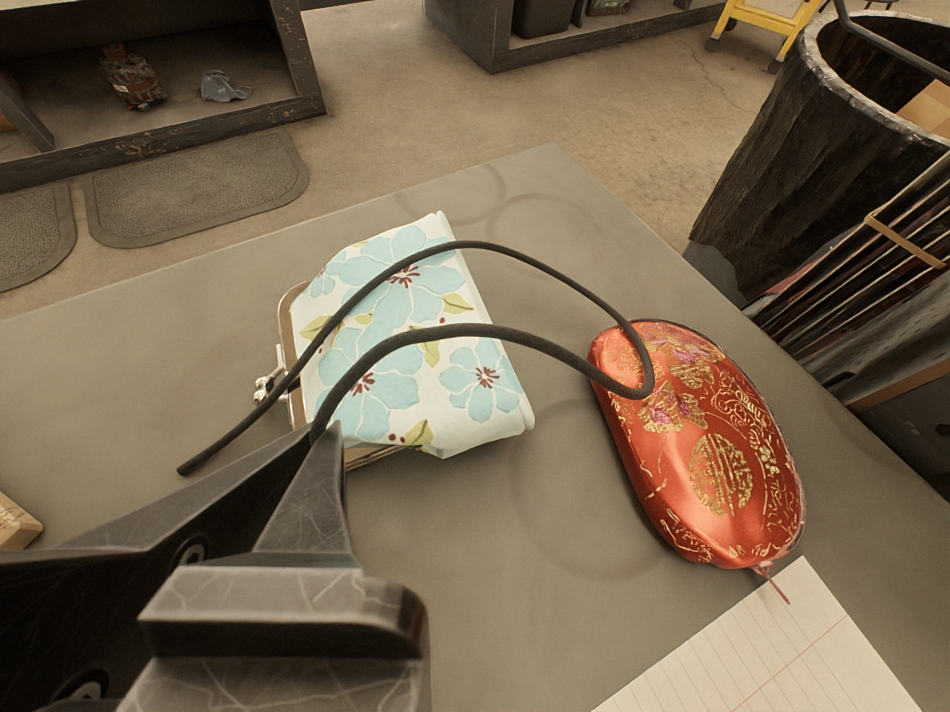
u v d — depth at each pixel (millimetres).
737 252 957
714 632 155
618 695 143
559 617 154
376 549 162
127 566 63
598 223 271
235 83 1605
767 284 926
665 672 147
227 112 1502
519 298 233
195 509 77
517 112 1810
